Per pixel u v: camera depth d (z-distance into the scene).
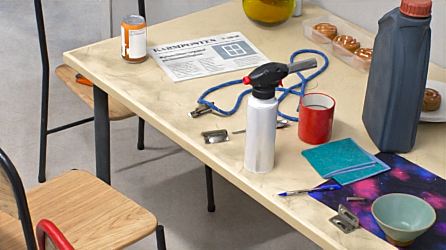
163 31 2.791
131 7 3.807
